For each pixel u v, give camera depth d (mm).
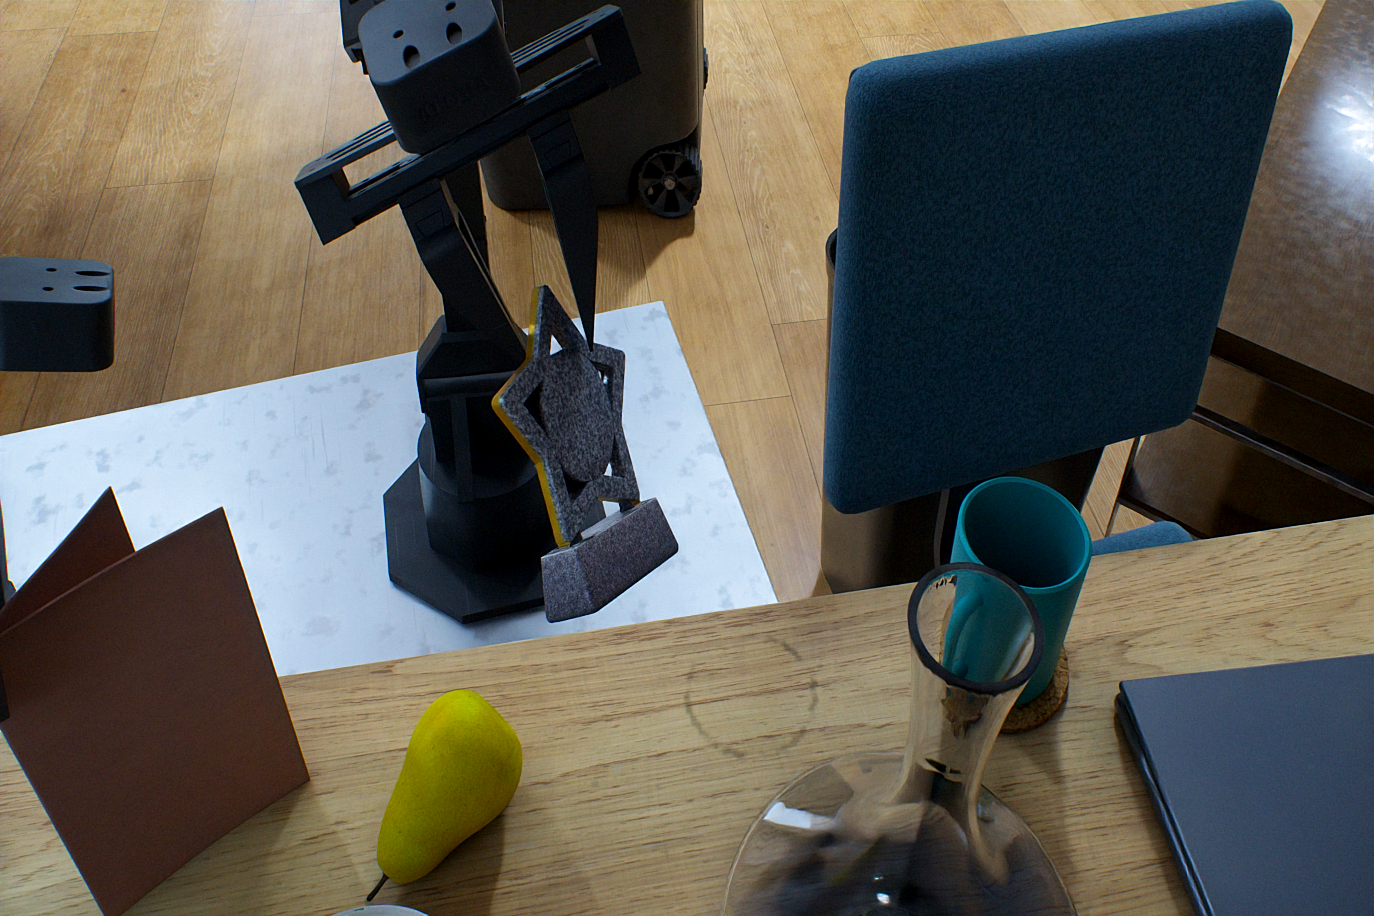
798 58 2887
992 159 891
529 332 516
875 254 901
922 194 885
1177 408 1112
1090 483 1561
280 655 960
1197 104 932
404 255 2303
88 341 460
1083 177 930
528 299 2223
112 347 472
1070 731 720
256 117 2627
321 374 1189
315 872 645
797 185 2511
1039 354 1013
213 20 2926
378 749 697
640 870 651
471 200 869
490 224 2381
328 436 1131
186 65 2772
